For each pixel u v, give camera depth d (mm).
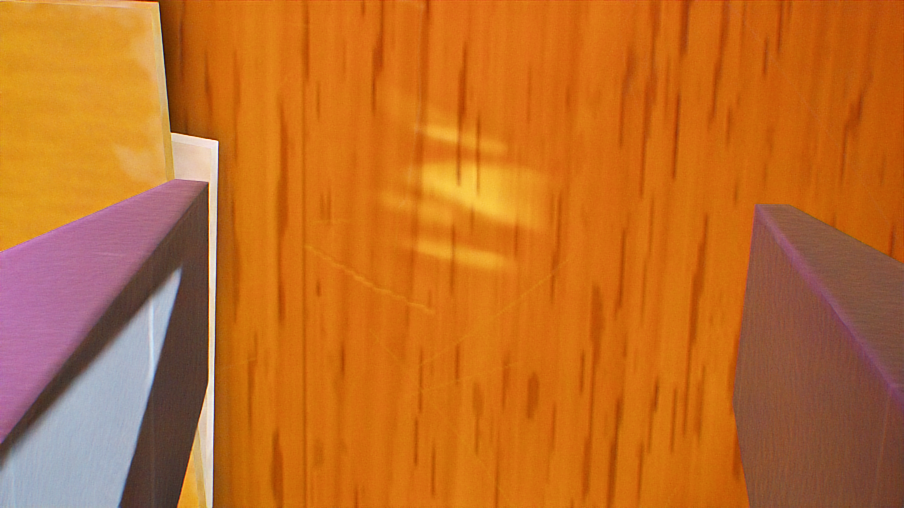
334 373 291
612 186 271
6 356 93
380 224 281
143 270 104
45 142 285
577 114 269
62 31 279
